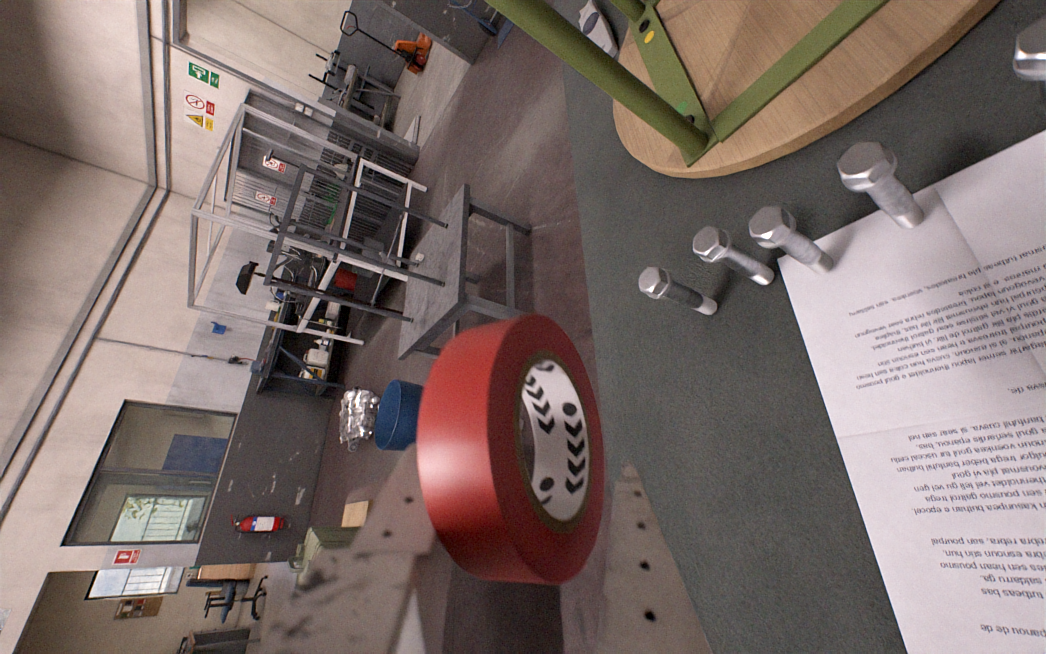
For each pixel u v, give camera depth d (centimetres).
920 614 19.0
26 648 622.0
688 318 33.4
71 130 482.3
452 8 390.4
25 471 393.3
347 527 151.9
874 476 21.6
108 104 457.2
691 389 31.6
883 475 21.3
